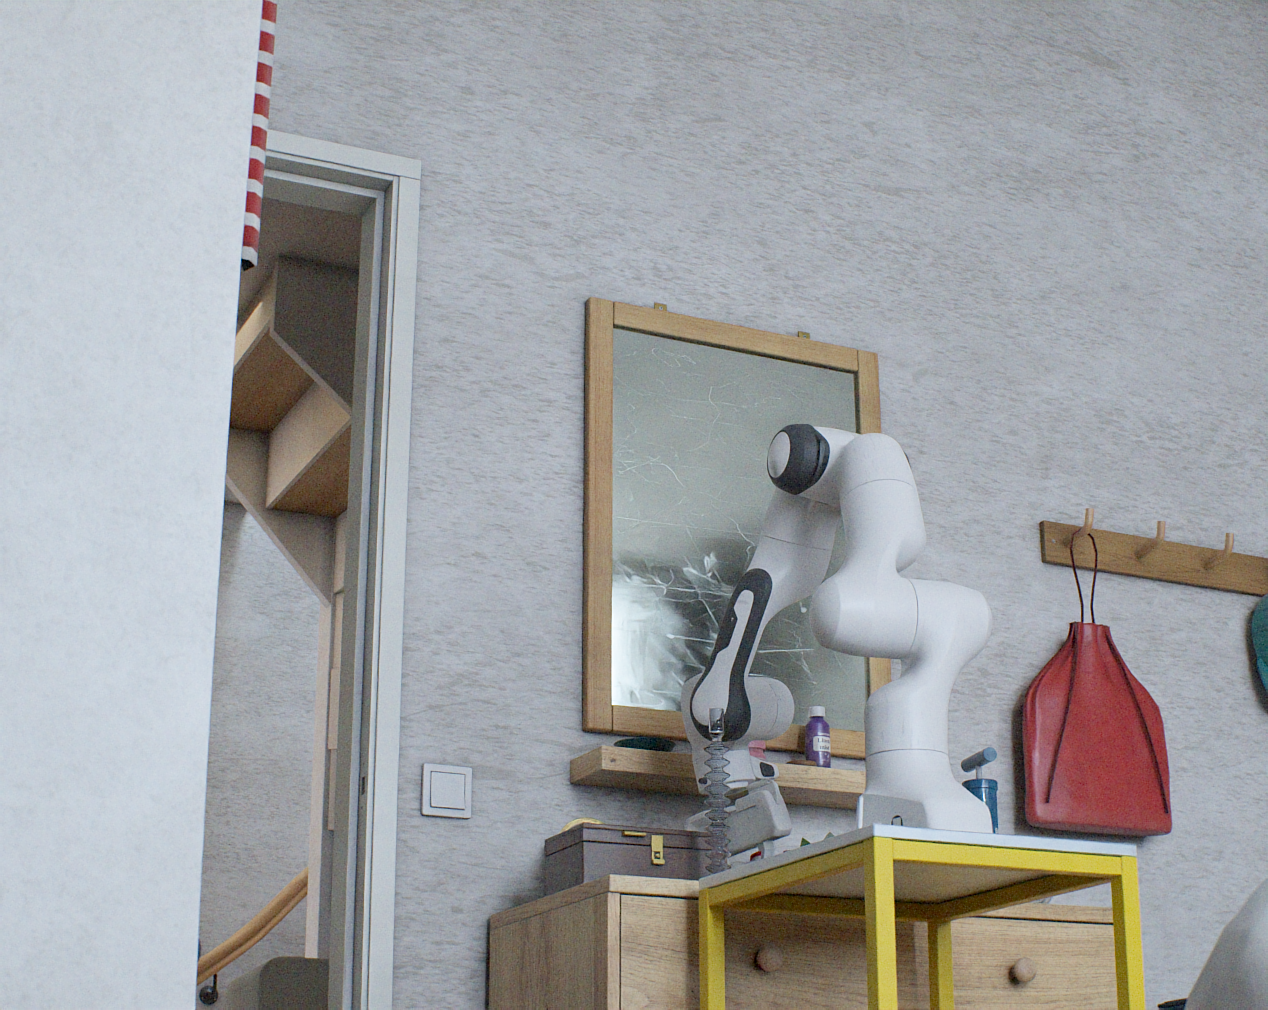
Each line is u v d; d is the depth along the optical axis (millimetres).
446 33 3708
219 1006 6592
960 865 2528
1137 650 3966
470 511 3447
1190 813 3906
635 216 3764
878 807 2723
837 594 2797
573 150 3750
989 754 3542
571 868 3039
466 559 3418
